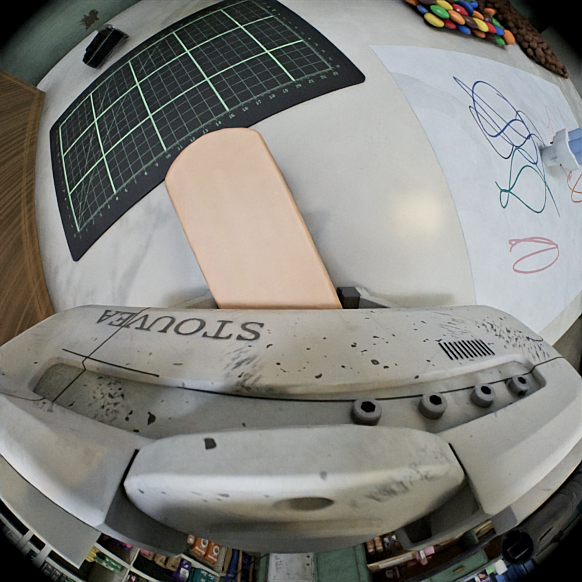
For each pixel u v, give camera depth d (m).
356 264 0.132
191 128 0.121
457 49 0.098
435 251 0.128
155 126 0.121
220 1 0.099
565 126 0.092
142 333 0.059
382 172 0.123
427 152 0.119
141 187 0.127
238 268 0.090
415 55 0.105
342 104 0.118
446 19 0.079
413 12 0.092
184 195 0.086
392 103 0.115
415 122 0.117
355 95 0.116
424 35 0.099
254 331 0.063
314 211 0.129
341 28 0.105
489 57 0.093
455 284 0.131
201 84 0.115
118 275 0.138
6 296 0.094
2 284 0.091
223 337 0.060
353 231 0.129
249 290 0.092
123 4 0.084
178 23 0.103
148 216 0.132
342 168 0.124
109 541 0.599
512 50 0.082
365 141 0.121
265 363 0.051
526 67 0.084
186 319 0.068
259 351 0.055
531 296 0.128
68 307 0.145
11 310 0.097
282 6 0.099
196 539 1.117
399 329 0.063
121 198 0.129
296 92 0.115
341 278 0.133
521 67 0.087
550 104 0.090
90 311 0.070
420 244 0.128
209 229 0.088
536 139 0.105
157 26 0.104
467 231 0.125
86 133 0.121
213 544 1.203
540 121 0.100
